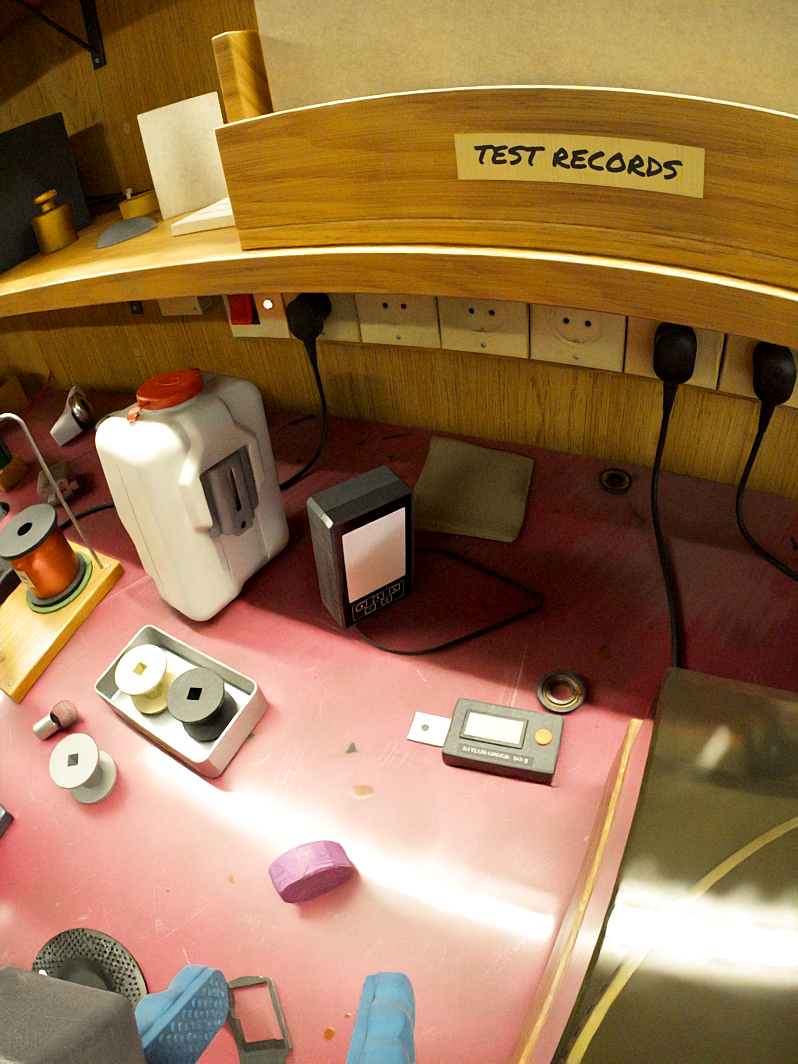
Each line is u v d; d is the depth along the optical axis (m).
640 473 0.552
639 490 0.534
